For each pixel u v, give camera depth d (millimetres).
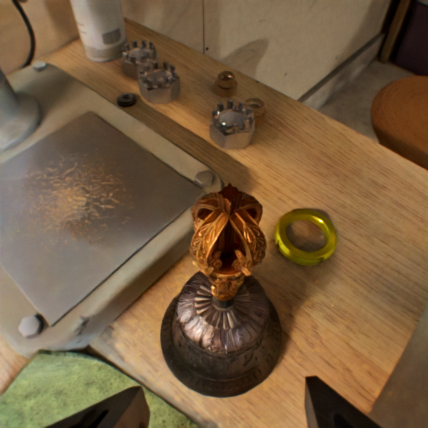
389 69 1763
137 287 274
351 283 302
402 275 306
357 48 1585
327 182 367
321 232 331
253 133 408
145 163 325
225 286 174
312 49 1219
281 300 292
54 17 485
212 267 147
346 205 350
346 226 336
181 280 301
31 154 331
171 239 283
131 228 284
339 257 316
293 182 366
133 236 280
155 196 303
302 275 306
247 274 149
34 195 302
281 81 1174
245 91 454
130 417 108
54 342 234
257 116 408
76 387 246
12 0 412
